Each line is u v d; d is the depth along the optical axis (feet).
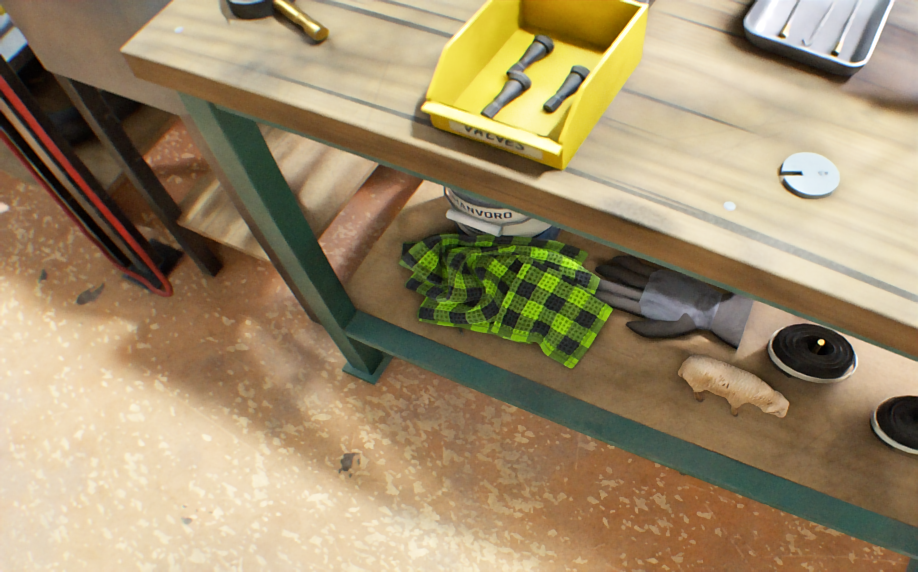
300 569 3.735
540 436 4.167
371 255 3.845
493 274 3.718
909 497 3.485
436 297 3.635
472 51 1.767
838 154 1.843
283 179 2.671
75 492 3.767
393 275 3.804
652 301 3.777
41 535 3.629
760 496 3.446
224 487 3.885
